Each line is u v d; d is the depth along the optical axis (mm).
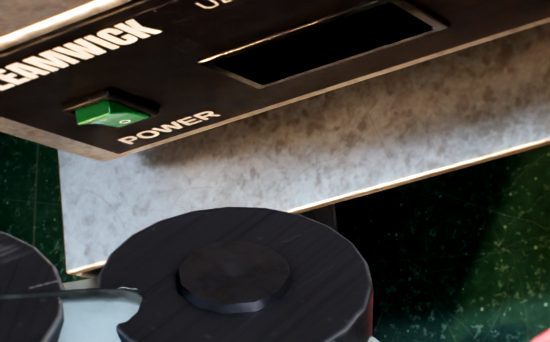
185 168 430
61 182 453
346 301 90
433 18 348
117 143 410
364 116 401
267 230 96
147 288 91
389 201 530
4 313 88
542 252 496
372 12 340
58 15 333
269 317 89
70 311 89
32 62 349
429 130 390
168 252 94
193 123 401
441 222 518
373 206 533
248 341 87
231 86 378
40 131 398
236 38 349
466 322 506
